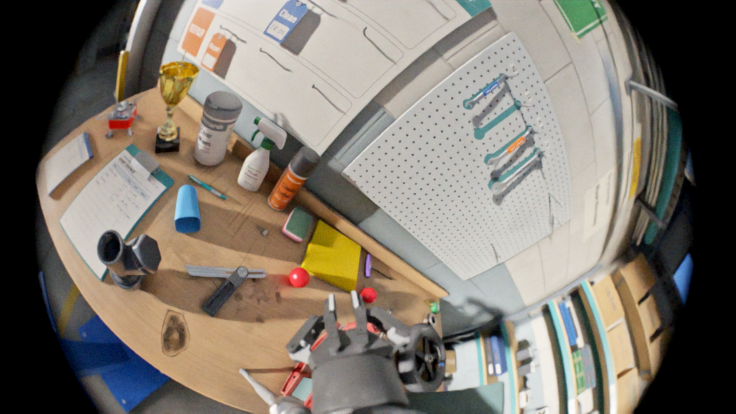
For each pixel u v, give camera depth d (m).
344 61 0.336
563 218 0.507
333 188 0.591
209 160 0.400
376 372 0.105
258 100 0.404
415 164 0.490
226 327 0.274
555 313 0.801
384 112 0.423
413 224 0.630
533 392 0.685
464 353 1.535
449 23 0.238
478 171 0.471
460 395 0.109
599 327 0.412
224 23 0.229
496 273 0.797
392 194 0.563
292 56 0.327
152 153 0.273
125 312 0.114
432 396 0.127
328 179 0.571
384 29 0.275
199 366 0.183
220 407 0.427
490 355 1.059
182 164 0.347
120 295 0.118
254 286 0.371
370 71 0.348
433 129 0.420
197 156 0.377
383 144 0.466
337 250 0.603
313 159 0.431
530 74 0.258
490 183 0.487
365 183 0.550
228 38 0.267
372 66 0.339
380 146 0.471
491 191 0.504
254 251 0.416
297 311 0.413
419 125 0.420
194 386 0.149
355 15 0.255
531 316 1.131
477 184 0.498
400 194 0.560
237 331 0.286
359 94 0.388
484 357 1.059
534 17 0.145
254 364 0.267
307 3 0.230
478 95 0.327
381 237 0.709
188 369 0.163
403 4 0.225
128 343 0.088
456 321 1.259
